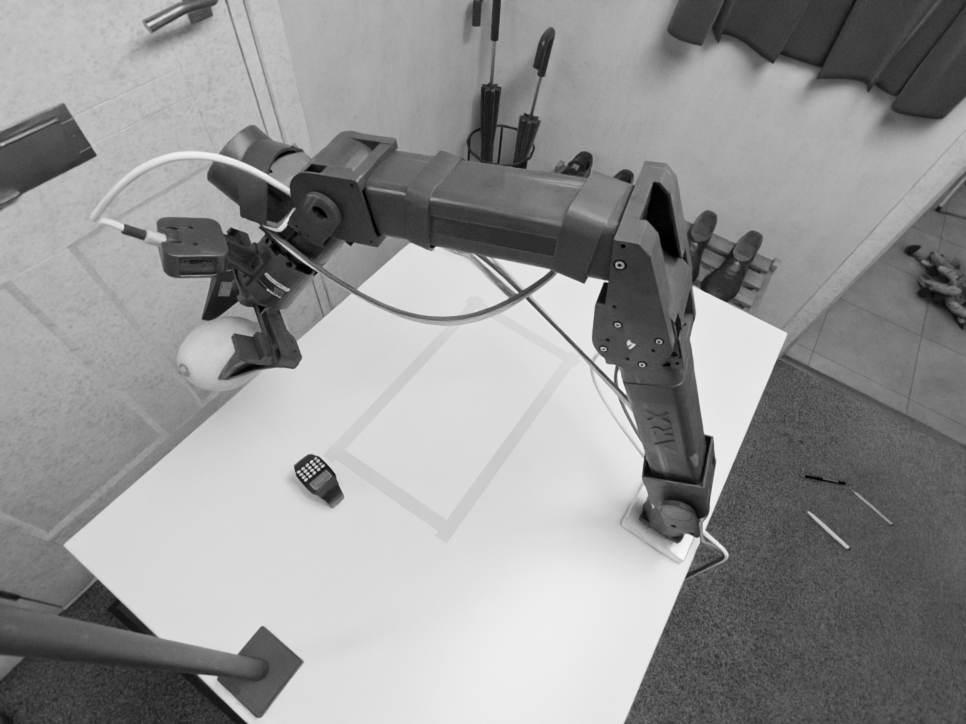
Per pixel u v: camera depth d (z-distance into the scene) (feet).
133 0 2.353
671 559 2.056
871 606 4.437
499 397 2.408
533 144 5.216
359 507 2.074
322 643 1.802
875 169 3.990
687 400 1.390
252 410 2.273
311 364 2.428
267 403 2.298
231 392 4.343
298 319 4.621
